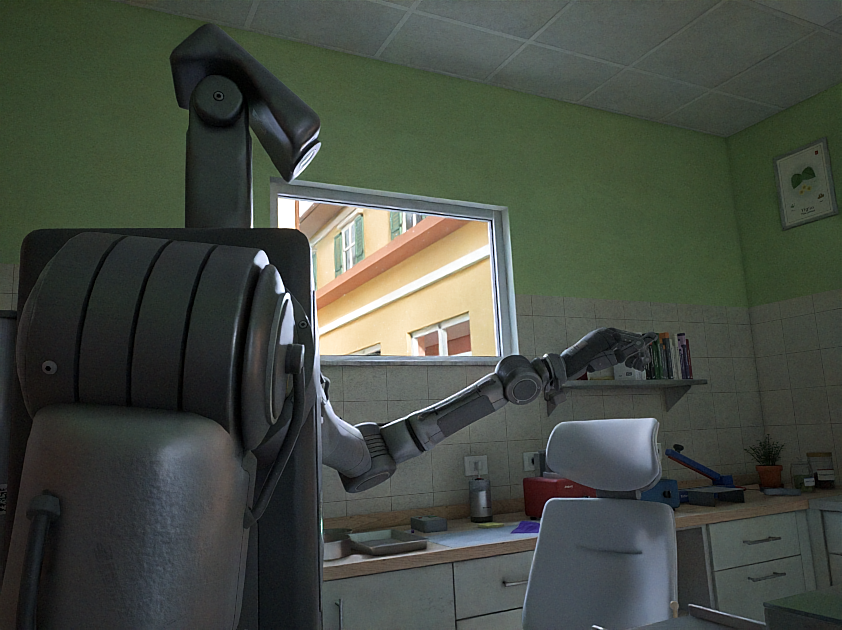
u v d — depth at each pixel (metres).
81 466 0.271
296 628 0.402
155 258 0.305
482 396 1.236
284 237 0.443
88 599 0.264
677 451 3.113
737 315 3.985
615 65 3.308
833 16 2.969
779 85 3.593
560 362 1.245
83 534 0.267
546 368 1.242
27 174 2.404
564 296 3.417
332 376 2.788
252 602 0.400
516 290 3.288
